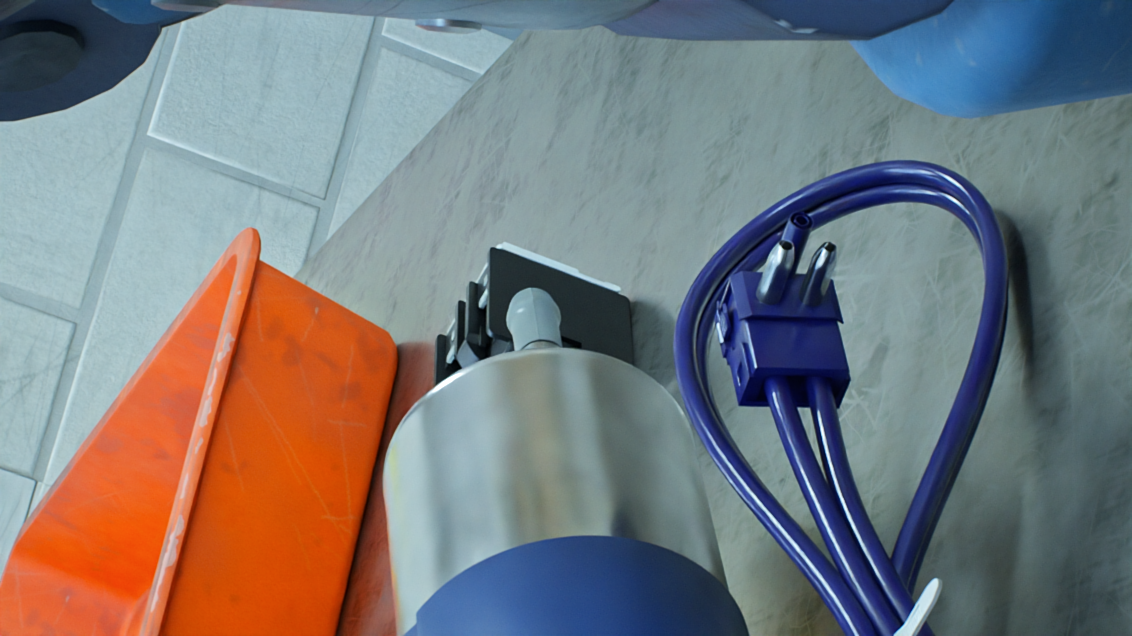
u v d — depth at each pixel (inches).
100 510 33.54
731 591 16.64
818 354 13.87
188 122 102.82
